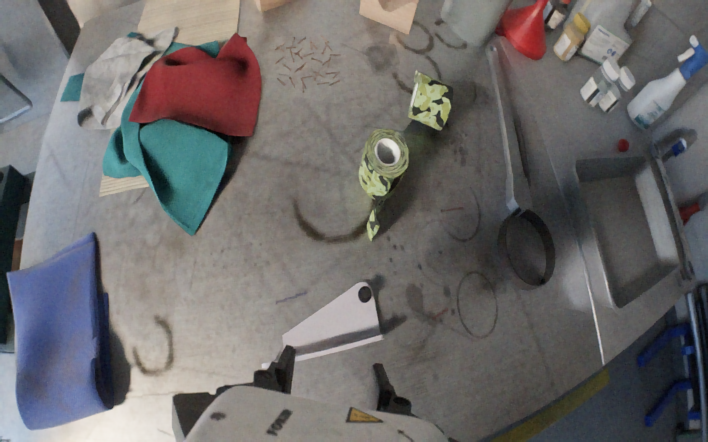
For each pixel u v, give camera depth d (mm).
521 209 373
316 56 435
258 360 297
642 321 370
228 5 452
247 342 301
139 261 308
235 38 394
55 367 231
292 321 314
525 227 390
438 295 344
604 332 355
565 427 1098
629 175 469
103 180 328
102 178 328
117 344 274
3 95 393
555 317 353
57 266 280
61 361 237
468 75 468
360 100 418
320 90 415
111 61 367
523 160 411
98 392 237
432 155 404
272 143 378
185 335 292
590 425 1107
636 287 368
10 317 334
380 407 149
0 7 254
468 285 352
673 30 659
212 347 293
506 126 425
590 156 400
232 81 383
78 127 349
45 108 494
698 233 1108
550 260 364
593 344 347
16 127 482
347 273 339
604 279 340
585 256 384
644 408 1151
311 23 459
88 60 390
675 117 1208
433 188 388
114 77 373
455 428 297
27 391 203
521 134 421
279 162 371
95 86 358
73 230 303
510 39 519
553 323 350
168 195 332
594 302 368
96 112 350
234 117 380
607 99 485
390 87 433
